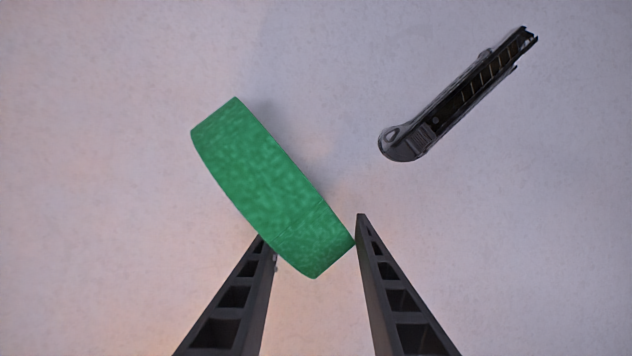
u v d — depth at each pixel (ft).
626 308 0.720
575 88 0.676
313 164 0.603
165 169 0.565
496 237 0.665
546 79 0.665
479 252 0.661
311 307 0.615
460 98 0.621
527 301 0.683
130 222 0.560
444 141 0.639
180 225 0.573
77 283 0.553
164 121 0.561
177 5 0.555
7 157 0.528
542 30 0.658
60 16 0.530
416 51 0.622
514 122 0.659
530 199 0.673
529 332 0.687
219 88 0.571
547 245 0.684
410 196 0.634
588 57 0.677
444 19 0.627
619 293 0.715
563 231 0.688
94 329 0.560
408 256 0.639
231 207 0.584
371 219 0.624
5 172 0.529
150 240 0.567
